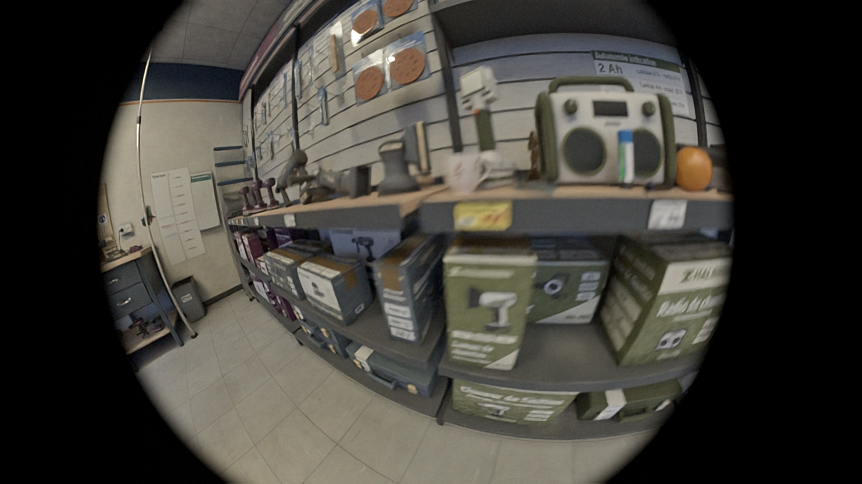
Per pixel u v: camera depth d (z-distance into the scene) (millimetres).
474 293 284
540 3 217
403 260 390
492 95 297
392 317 417
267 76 1039
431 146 626
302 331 916
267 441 302
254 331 989
